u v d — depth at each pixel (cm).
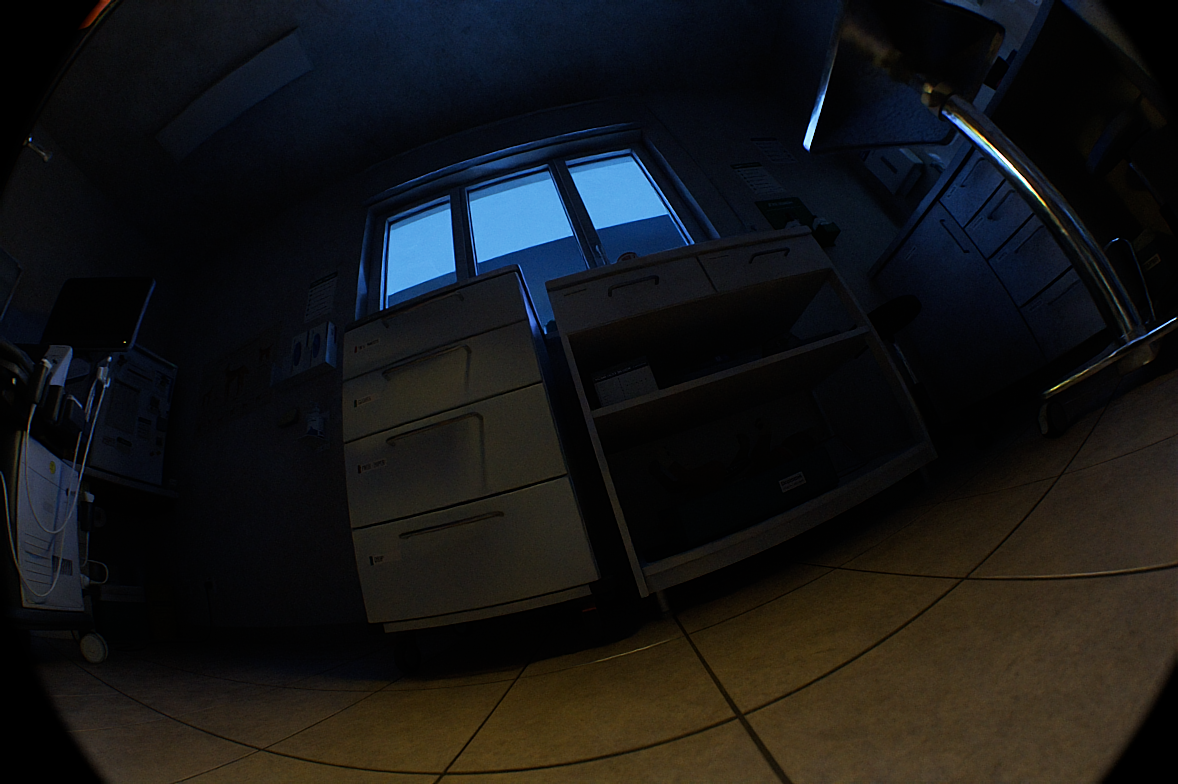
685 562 69.2
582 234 175.4
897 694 16.9
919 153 131.5
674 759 20.8
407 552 65.7
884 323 100.2
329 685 50.6
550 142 192.9
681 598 78.2
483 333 83.6
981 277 90.2
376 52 136.5
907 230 116.5
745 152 186.6
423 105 181.3
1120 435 20.4
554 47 172.3
